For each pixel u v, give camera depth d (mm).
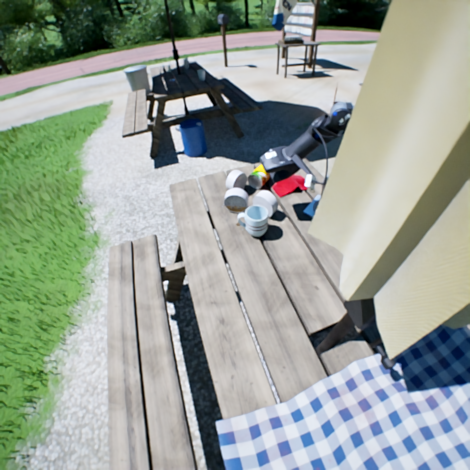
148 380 824
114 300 1058
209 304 714
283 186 1049
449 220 174
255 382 560
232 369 585
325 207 343
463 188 160
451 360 545
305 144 719
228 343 632
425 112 165
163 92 2254
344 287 315
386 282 267
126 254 1241
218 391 550
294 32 5659
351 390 527
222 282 764
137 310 1022
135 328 967
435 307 192
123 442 689
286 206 984
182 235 908
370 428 470
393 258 234
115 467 642
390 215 213
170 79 2628
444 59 144
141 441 691
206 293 740
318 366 575
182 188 1106
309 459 443
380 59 189
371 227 251
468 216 156
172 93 2197
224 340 638
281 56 6644
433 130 154
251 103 2655
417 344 582
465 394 490
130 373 841
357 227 301
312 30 4983
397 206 202
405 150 193
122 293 1082
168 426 721
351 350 593
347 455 442
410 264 224
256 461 447
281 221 929
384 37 177
